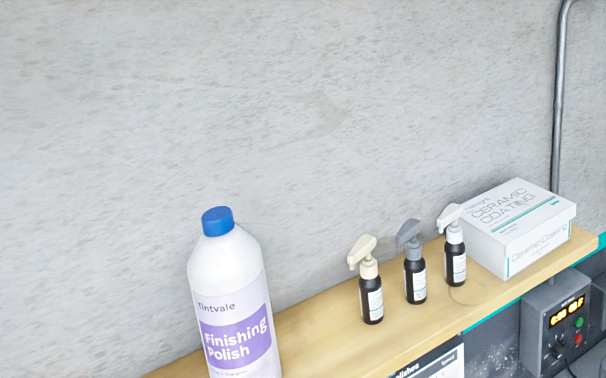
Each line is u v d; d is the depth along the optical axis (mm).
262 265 516
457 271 707
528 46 856
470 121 820
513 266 725
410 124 750
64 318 542
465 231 775
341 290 729
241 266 486
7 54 461
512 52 838
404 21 701
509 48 831
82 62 496
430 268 762
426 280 691
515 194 826
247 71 592
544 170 965
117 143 531
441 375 929
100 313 562
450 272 712
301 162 661
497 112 852
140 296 583
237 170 614
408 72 725
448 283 721
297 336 649
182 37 543
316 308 696
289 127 639
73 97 499
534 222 743
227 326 491
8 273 503
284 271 686
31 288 518
